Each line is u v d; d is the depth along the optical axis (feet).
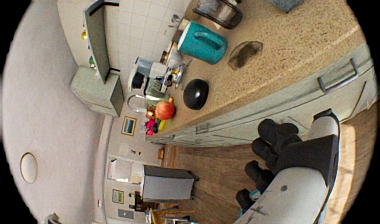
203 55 0.805
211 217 3.746
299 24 0.255
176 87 1.934
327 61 0.197
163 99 2.263
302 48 0.264
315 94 0.511
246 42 0.589
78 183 3.927
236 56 0.663
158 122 2.186
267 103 0.808
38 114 1.401
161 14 1.881
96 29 1.713
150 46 2.743
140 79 2.758
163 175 5.219
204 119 1.001
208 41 0.729
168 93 2.547
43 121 1.674
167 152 12.324
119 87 4.612
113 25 2.020
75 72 3.306
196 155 6.642
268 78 0.423
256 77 0.490
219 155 4.843
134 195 10.587
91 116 6.136
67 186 2.662
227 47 0.780
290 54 0.321
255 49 0.513
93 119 6.556
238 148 3.988
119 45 2.653
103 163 9.918
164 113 1.513
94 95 3.417
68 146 3.409
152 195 4.682
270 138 0.274
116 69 3.694
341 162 0.679
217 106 0.748
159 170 5.738
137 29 2.216
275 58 0.394
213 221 3.529
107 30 2.125
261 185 0.303
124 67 3.599
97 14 1.428
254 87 0.494
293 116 0.971
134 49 2.833
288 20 0.306
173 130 1.662
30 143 0.894
